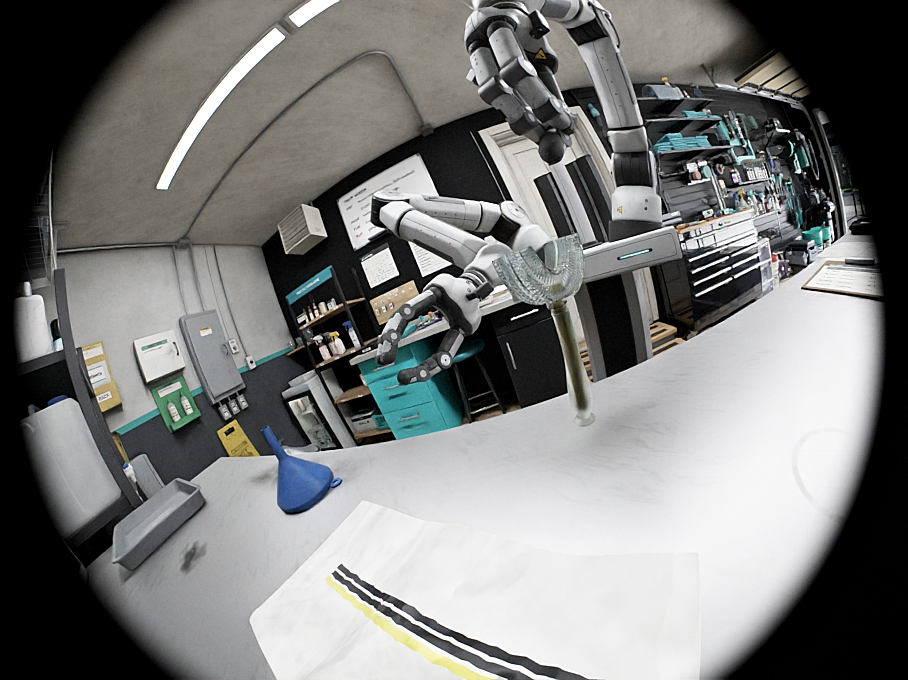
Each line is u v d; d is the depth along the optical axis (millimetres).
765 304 148
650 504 92
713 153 1030
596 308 818
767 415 70
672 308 1479
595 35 190
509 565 96
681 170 1216
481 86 145
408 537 145
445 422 1657
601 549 85
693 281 1173
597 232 711
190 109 393
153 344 847
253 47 327
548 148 159
